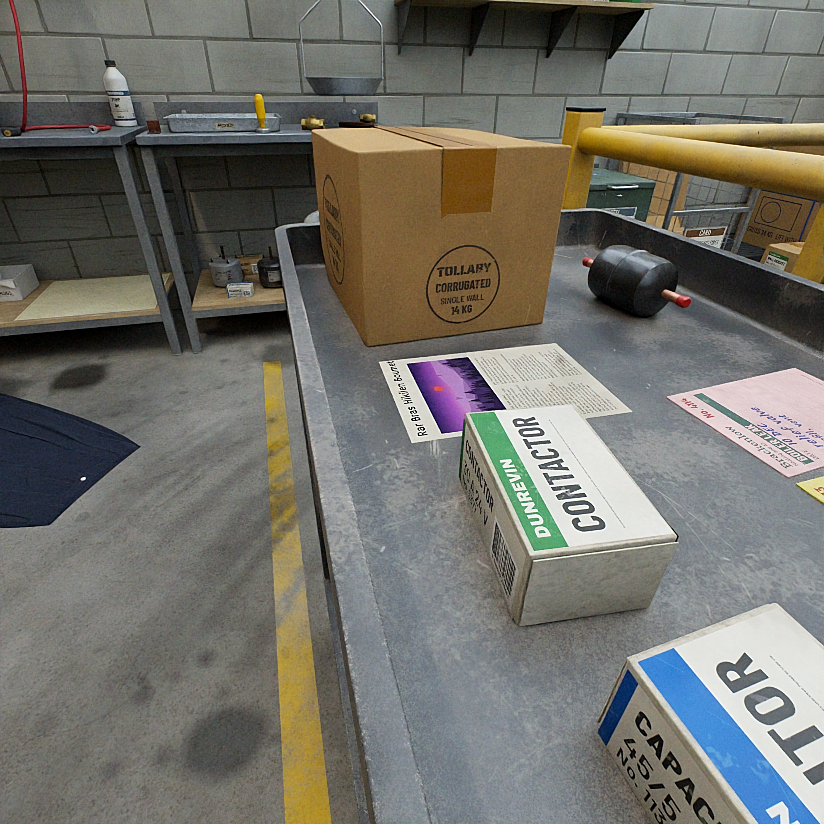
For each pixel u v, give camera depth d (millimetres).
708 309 562
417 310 467
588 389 411
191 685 1012
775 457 335
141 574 1240
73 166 2236
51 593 1192
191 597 1186
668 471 324
